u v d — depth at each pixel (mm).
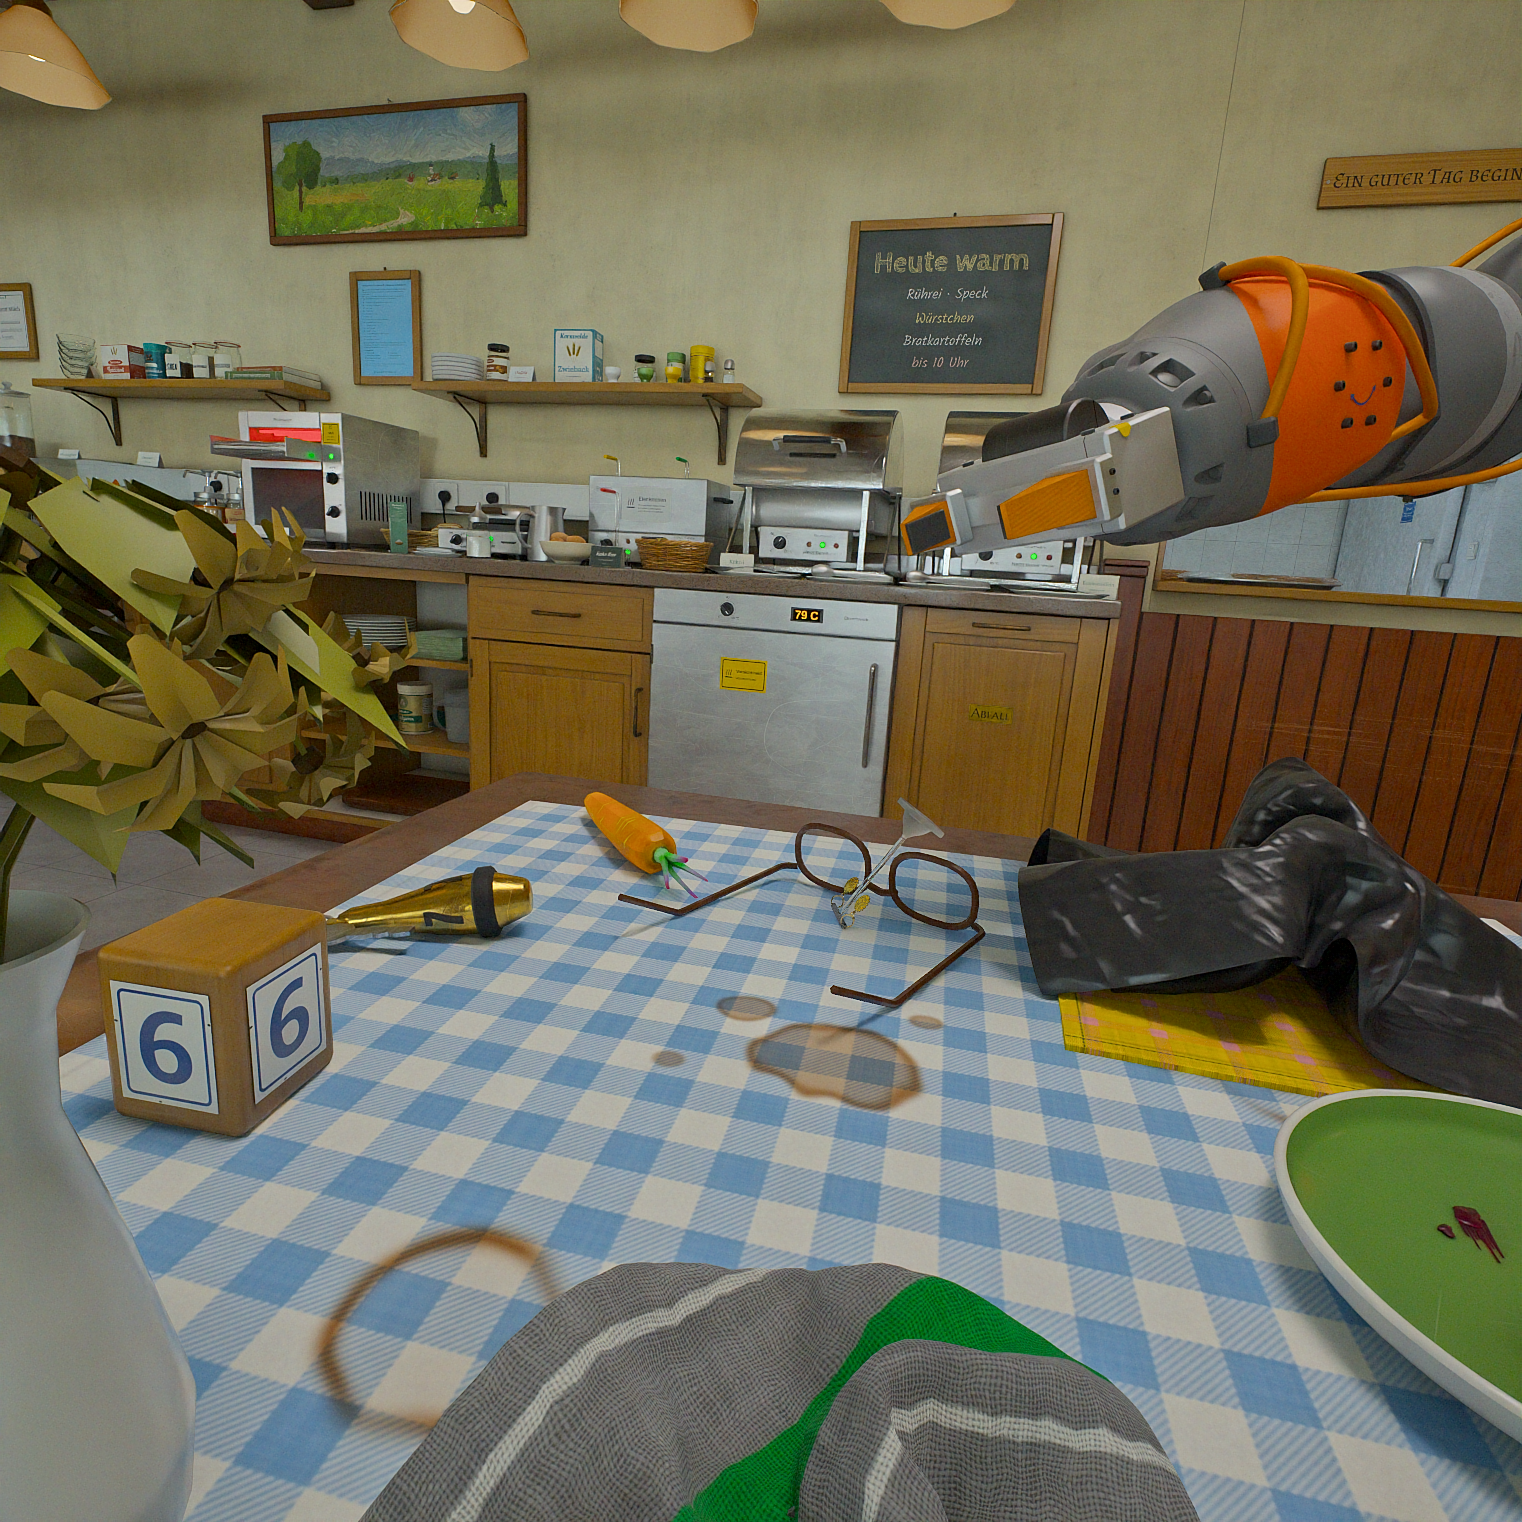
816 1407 201
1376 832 455
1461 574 4386
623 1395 181
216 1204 259
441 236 2806
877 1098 330
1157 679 2499
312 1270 238
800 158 2494
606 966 421
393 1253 245
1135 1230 271
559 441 2859
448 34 2110
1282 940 367
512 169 2707
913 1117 320
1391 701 2353
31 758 99
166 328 3178
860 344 2541
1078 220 2341
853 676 2100
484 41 2129
